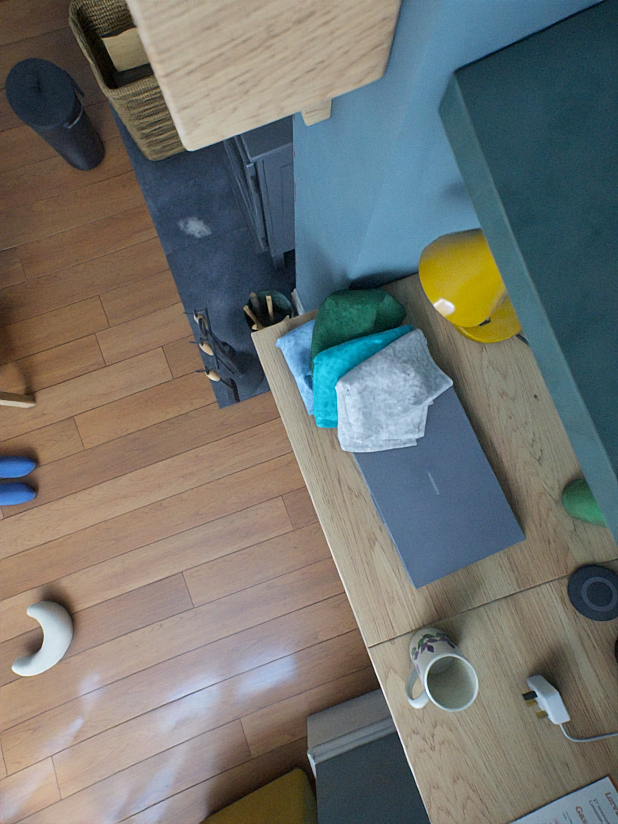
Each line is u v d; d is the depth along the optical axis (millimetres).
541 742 620
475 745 620
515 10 254
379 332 611
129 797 1323
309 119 430
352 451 618
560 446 646
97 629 1353
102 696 1340
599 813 613
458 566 612
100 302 1420
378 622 631
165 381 1403
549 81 272
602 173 269
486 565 635
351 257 549
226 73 253
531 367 654
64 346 1411
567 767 618
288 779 1250
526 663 626
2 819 1323
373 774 1070
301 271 1022
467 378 653
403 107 294
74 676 1345
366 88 340
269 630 1349
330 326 584
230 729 1332
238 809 1239
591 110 271
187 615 1354
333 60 272
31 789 1327
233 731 1332
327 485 644
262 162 864
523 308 281
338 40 261
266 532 1370
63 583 1363
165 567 1364
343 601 1354
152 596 1359
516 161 269
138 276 1426
